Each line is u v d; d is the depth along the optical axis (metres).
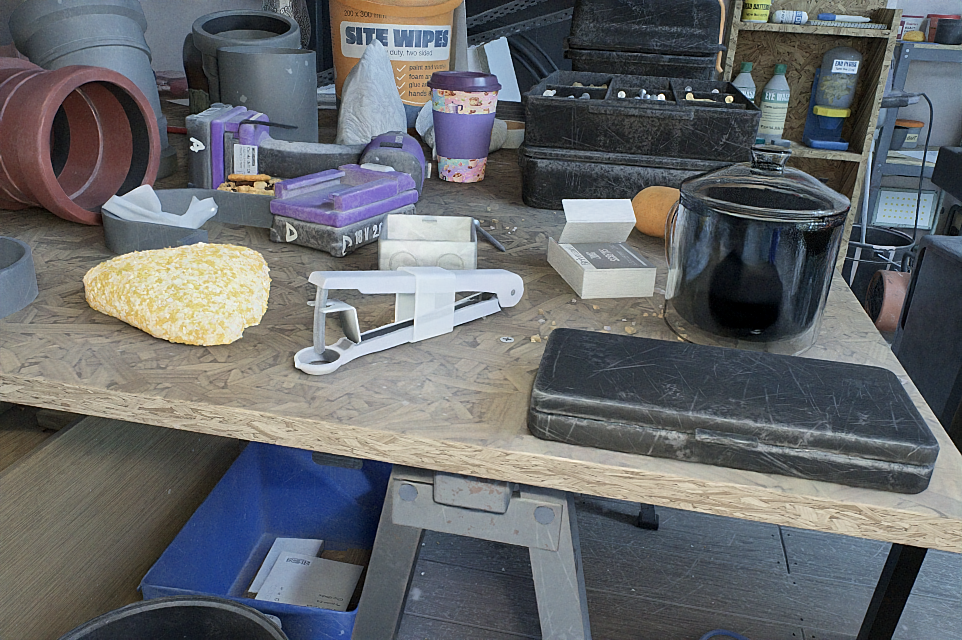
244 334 0.493
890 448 0.355
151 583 1.086
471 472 0.391
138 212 0.691
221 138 0.773
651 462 0.378
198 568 1.230
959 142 3.074
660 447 0.378
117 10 0.815
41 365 0.441
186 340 0.471
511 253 0.673
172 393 0.419
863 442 0.357
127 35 0.822
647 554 1.506
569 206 0.611
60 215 0.666
